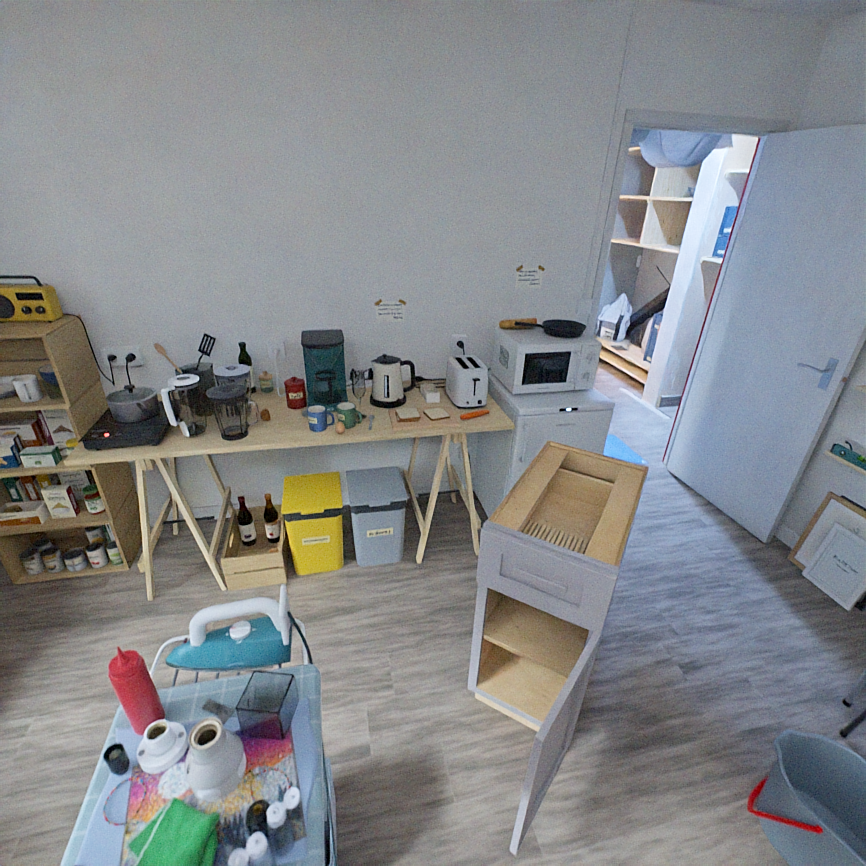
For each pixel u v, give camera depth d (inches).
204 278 84.79
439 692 72.28
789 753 59.00
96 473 82.76
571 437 91.46
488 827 57.18
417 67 77.47
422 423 82.14
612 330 203.93
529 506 58.08
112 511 87.51
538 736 41.45
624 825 57.76
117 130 72.67
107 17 66.76
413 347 99.67
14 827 55.82
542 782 54.38
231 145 76.72
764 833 57.45
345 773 61.96
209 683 37.15
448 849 55.16
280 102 75.57
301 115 76.96
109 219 77.64
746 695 73.30
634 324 205.95
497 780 61.75
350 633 81.32
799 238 91.56
